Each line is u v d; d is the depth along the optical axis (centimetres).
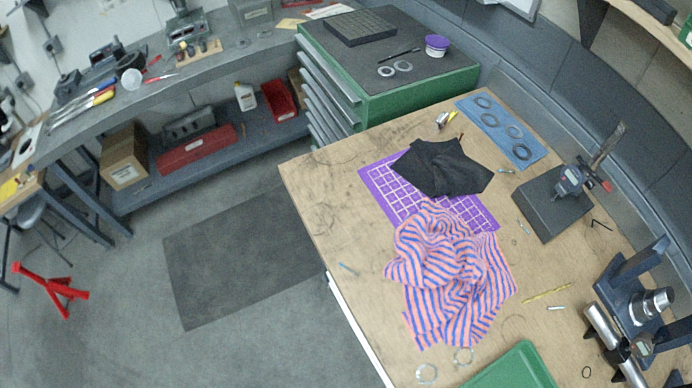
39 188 92.7
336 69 92.1
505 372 45.3
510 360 46.6
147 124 179.9
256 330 131.1
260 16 126.5
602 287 51.0
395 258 60.3
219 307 136.1
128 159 141.6
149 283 141.5
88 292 133.1
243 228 162.2
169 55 118.9
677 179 42.8
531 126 82.6
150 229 161.3
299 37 107.2
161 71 111.1
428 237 58.4
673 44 23.6
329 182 71.7
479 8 83.4
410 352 49.6
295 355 124.7
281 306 138.6
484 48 90.3
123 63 111.0
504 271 57.3
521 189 64.1
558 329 49.2
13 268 87.5
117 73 105.7
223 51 116.3
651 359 37.9
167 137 174.6
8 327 105.0
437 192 67.3
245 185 180.1
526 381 43.6
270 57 119.7
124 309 130.9
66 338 113.7
